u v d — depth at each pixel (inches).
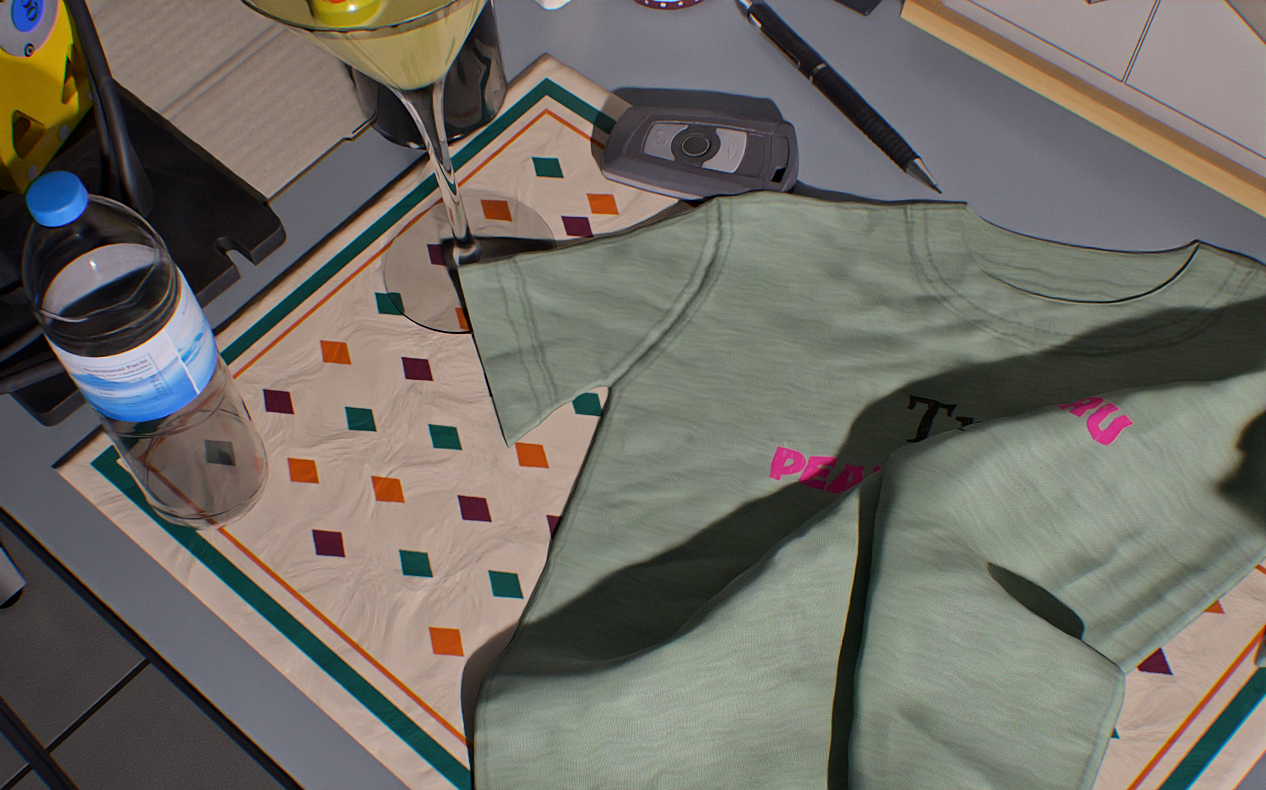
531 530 29.27
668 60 34.26
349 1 25.20
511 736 27.01
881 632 26.78
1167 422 27.93
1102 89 31.97
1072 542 27.85
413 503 29.77
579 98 33.99
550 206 32.71
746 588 27.28
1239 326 29.77
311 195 33.46
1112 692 25.89
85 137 31.00
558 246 32.22
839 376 30.07
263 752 27.85
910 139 32.65
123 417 27.01
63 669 65.44
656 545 28.78
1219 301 30.06
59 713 64.53
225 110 34.63
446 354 31.26
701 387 30.24
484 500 29.66
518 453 30.06
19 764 63.66
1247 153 30.69
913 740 26.08
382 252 32.57
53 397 31.06
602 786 26.72
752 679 26.95
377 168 33.63
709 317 30.96
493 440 30.24
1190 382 28.18
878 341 30.35
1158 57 31.19
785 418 29.75
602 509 29.22
